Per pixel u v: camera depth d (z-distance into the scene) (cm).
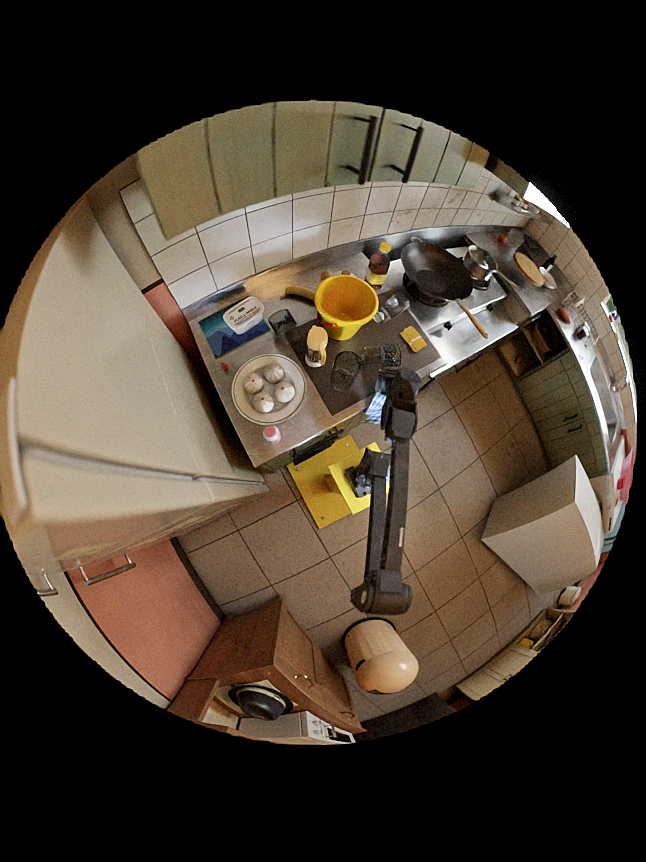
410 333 98.0
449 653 140.6
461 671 133.6
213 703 58.8
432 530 163.6
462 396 183.9
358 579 155.6
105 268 39.0
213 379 92.8
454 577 156.5
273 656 78.3
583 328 100.3
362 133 21.8
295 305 100.2
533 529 115.9
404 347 98.1
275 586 152.7
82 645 27.1
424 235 110.5
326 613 149.7
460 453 175.1
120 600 71.6
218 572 152.6
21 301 12.8
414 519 164.9
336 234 91.5
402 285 110.7
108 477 22.4
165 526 53.4
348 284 86.0
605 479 101.4
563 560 105.9
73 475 16.7
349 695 102.3
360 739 73.4
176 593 115.1
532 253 125.5
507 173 24.4
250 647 91.2
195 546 155.3
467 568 158.0
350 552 159.3
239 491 82.5
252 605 148.8
